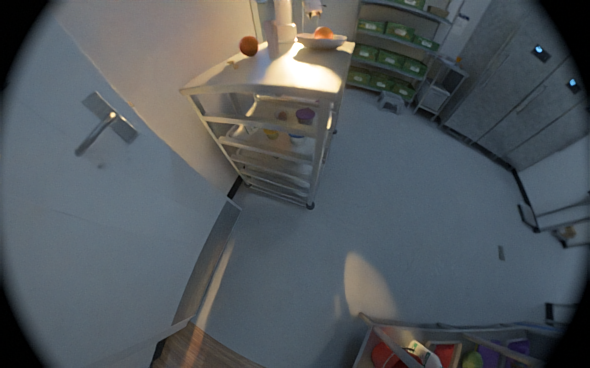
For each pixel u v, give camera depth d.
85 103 0.117
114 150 0.220
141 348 0.294
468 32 0.598
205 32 0.388
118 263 0.256
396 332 0.455
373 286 0.777
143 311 0.327
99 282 0.184
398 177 1.164
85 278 0.146
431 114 1.710
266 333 0.670
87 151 0.153
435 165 1.212
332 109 0.622
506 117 0.689
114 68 0.182
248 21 0.543
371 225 0.984
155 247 0.407
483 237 0.770
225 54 0.553
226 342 0.625
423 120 1.608
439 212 0.966
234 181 1.112
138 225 0.331
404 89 1.624
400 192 1.092
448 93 1.141
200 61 0.454
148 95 0.326
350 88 1.998
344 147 1.353
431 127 1.534
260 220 1.053
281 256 0.924
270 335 0.663
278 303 0.772
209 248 0.778
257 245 0.965
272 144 0.556
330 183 1.171
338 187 1.150
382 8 0.934
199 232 0.665
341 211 1.053
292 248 0.947
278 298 0.788
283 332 0.673
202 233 0.691
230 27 0.477
